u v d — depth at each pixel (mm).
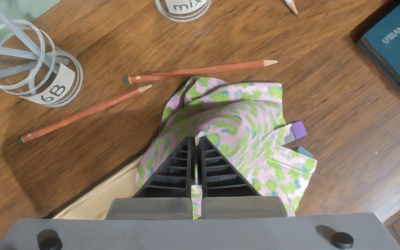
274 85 352
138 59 381
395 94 353
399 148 345
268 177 338
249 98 345
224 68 365
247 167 317
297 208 346
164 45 381
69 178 370
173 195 132
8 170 377
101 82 381
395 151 345
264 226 98
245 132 237
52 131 379
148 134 369
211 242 92
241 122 234
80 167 370
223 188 132
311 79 363
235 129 218
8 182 375
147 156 324
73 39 392
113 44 386
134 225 99
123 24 389
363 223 98
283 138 347
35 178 373
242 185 133
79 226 98
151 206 114
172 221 101
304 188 344
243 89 344
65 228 97
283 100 362
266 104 315
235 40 375
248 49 373
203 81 355
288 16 374
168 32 383
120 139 371
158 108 372
